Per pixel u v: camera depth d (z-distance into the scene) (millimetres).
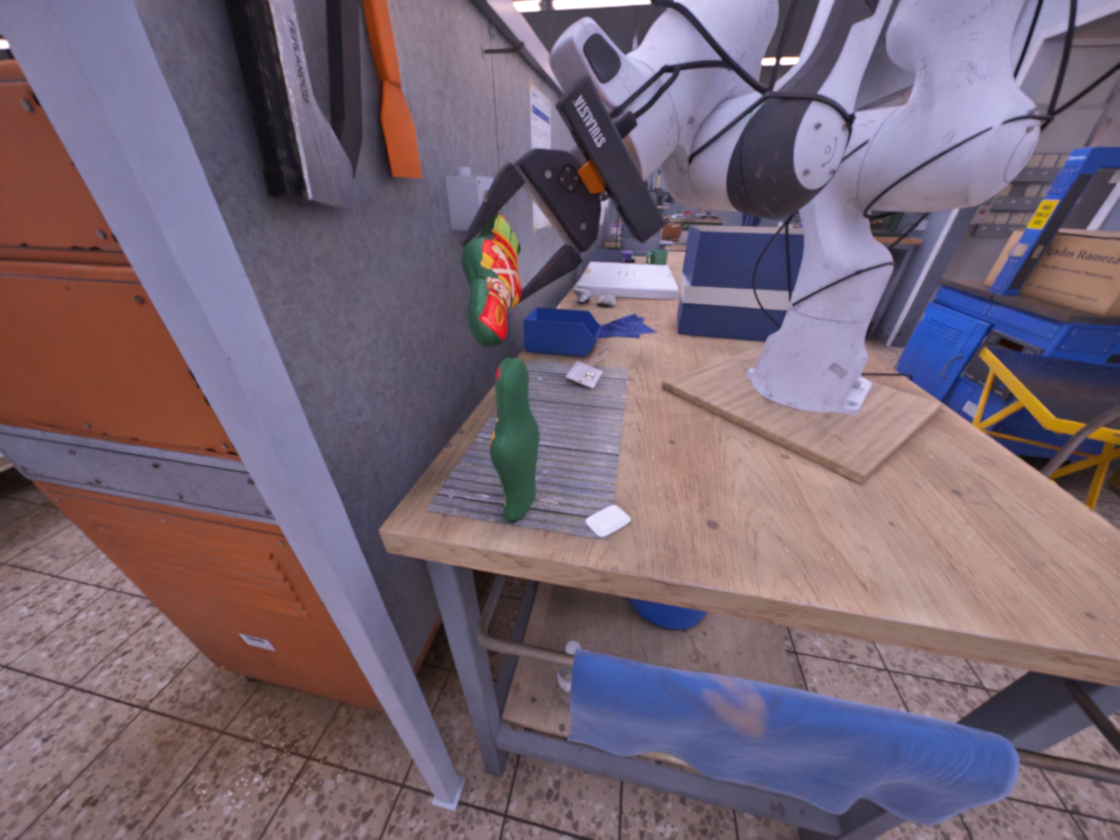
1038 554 375
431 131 484
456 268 593
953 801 324
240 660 896
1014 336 1706
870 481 469
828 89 285
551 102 1013
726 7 300
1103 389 1228
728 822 806
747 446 531
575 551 371
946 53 379
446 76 503
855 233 508
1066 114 2758
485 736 747
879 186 448
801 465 495
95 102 181
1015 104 360
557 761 754
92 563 1336
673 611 893
